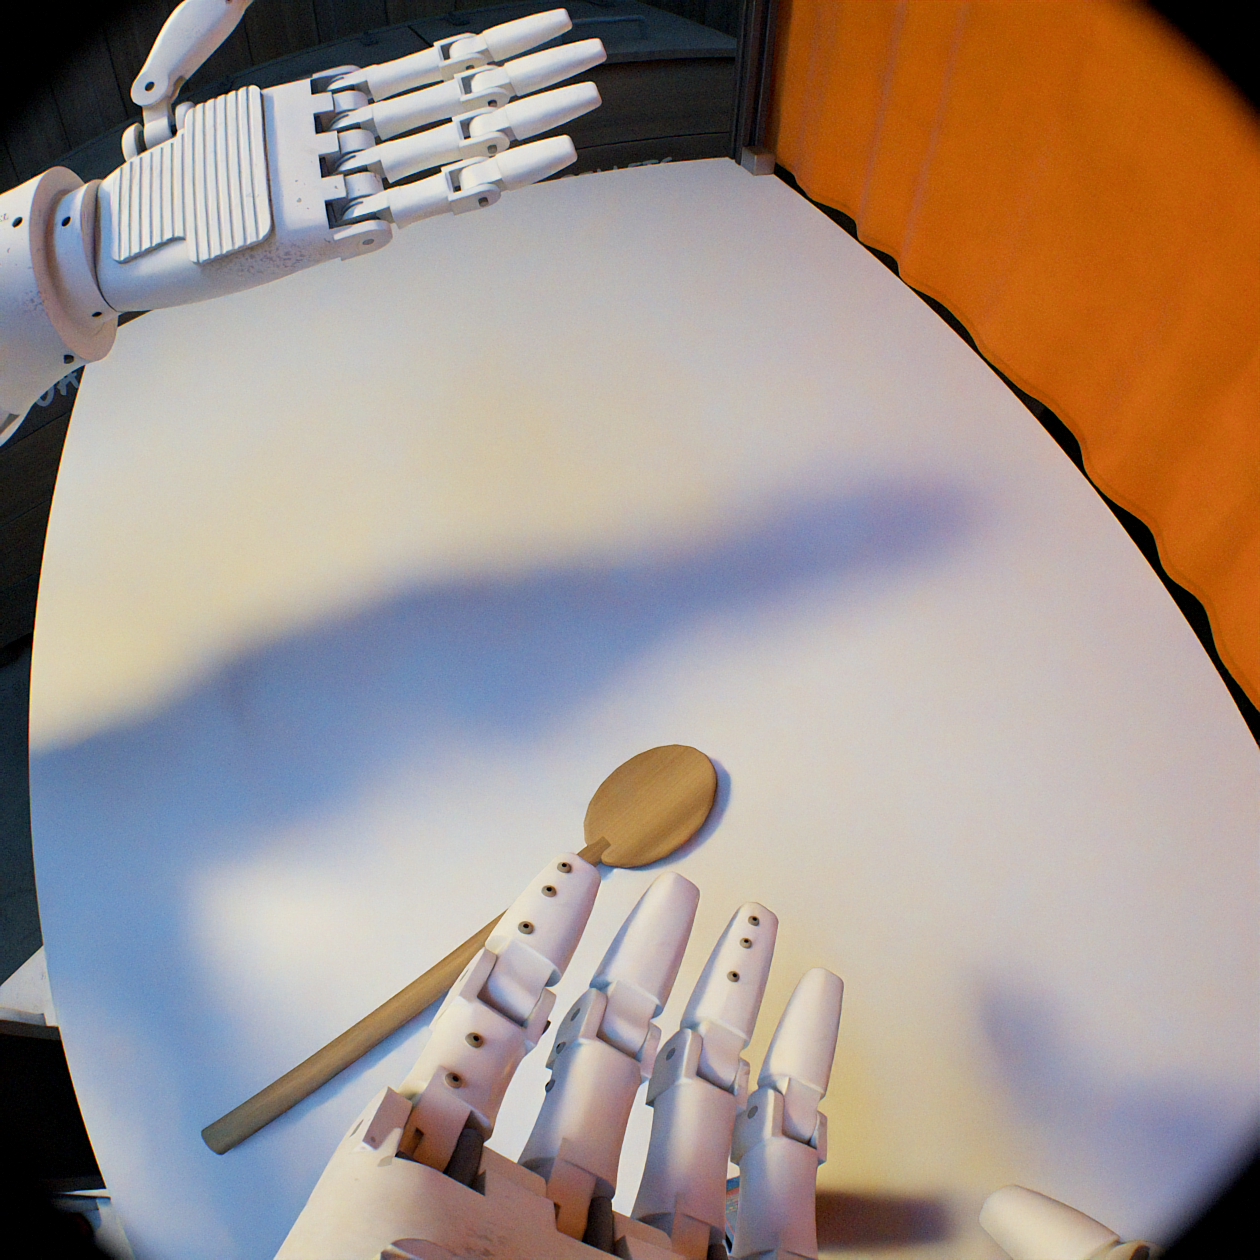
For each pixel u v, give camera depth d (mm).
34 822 321
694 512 435
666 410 479
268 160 172
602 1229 68
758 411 481
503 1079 88
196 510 438
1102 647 393
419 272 573
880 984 302
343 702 370
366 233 190
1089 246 380
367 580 409
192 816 334
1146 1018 278
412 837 336
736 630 395
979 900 320
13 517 918
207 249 168
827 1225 240
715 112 908
